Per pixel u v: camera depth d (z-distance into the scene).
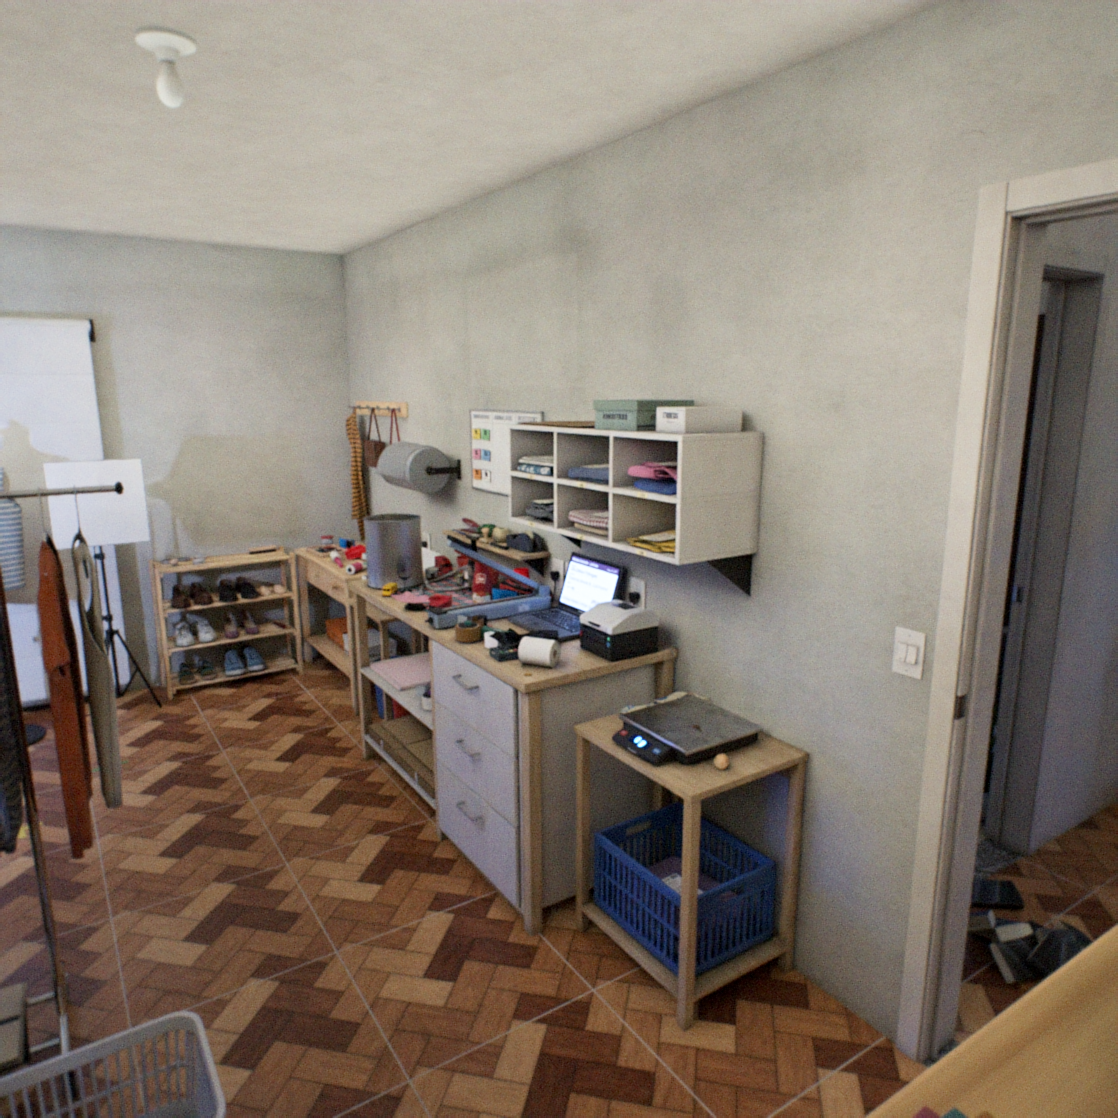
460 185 3.321
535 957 2.539
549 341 3.213
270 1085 2.075
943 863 2.016
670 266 2.581
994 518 1.844
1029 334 1.813
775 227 2.215
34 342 4.166
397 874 2.977
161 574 4.522
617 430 2.448
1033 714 2.984
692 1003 2.240
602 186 2.821
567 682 2.523
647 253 2.666
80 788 1.933
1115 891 2.860
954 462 1.853
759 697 2.475
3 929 2.681
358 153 2.866
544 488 3.057
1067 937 2.451
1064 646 2.957
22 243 4.166
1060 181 1.601
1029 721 2.999
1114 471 2.934
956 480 1.854
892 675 2.070
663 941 2.406
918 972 2.096
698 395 2.543
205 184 3.289
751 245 2.293
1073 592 2.922
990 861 3.044
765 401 2.317
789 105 2.130
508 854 2.668
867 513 2.076
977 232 1.748
